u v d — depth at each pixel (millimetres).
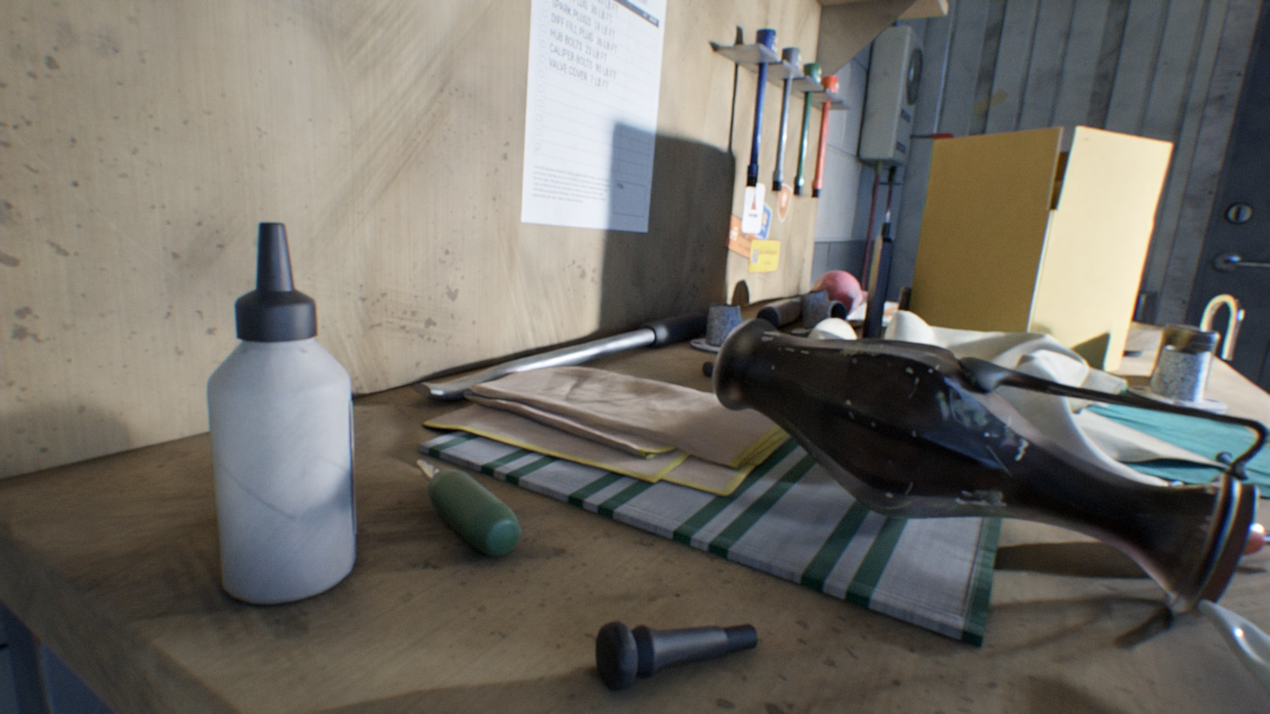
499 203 543
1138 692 207
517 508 306
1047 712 196
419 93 459
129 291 331
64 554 246
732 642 208
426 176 476
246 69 361
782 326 881
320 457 220
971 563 272
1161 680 214
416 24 448
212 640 204
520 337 593
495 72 516
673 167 778
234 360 213
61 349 312
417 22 448
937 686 204
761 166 1008
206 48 343
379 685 190
